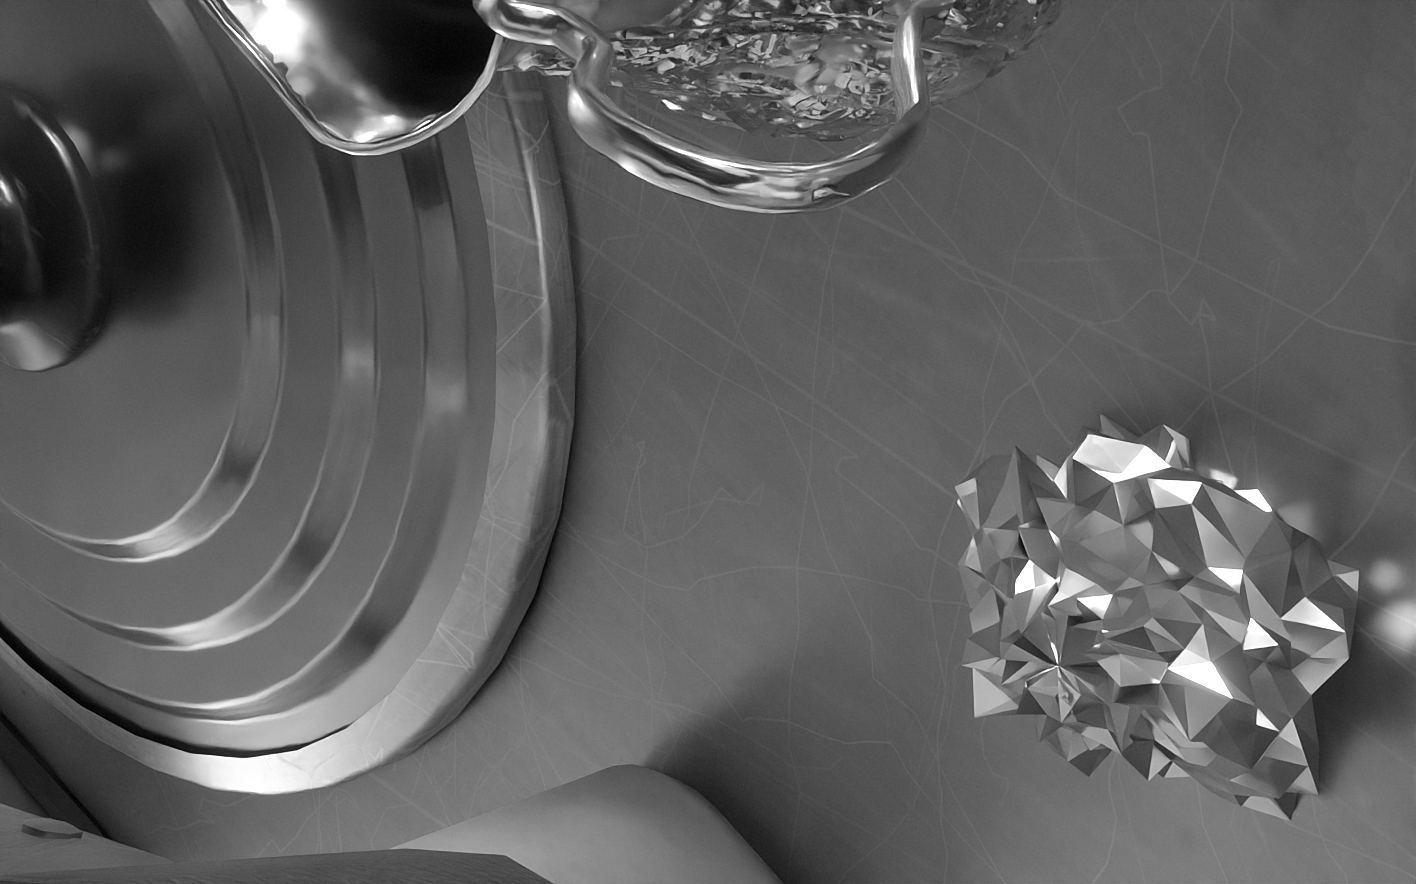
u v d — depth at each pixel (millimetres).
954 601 417
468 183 444
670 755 460
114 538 499
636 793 448
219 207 461
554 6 292
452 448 459
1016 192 393
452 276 449
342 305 456
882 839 437
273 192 459
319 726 498
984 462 392
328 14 326
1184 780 400
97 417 492
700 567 446
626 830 441
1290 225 369
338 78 321
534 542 460
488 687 482
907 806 432
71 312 481
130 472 491
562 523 462
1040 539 377
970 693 420
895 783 433
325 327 459
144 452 488
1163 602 368
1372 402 368
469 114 440
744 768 451
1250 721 370
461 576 468
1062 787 414
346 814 513
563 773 476
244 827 531
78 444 498
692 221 430
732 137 421
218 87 458
